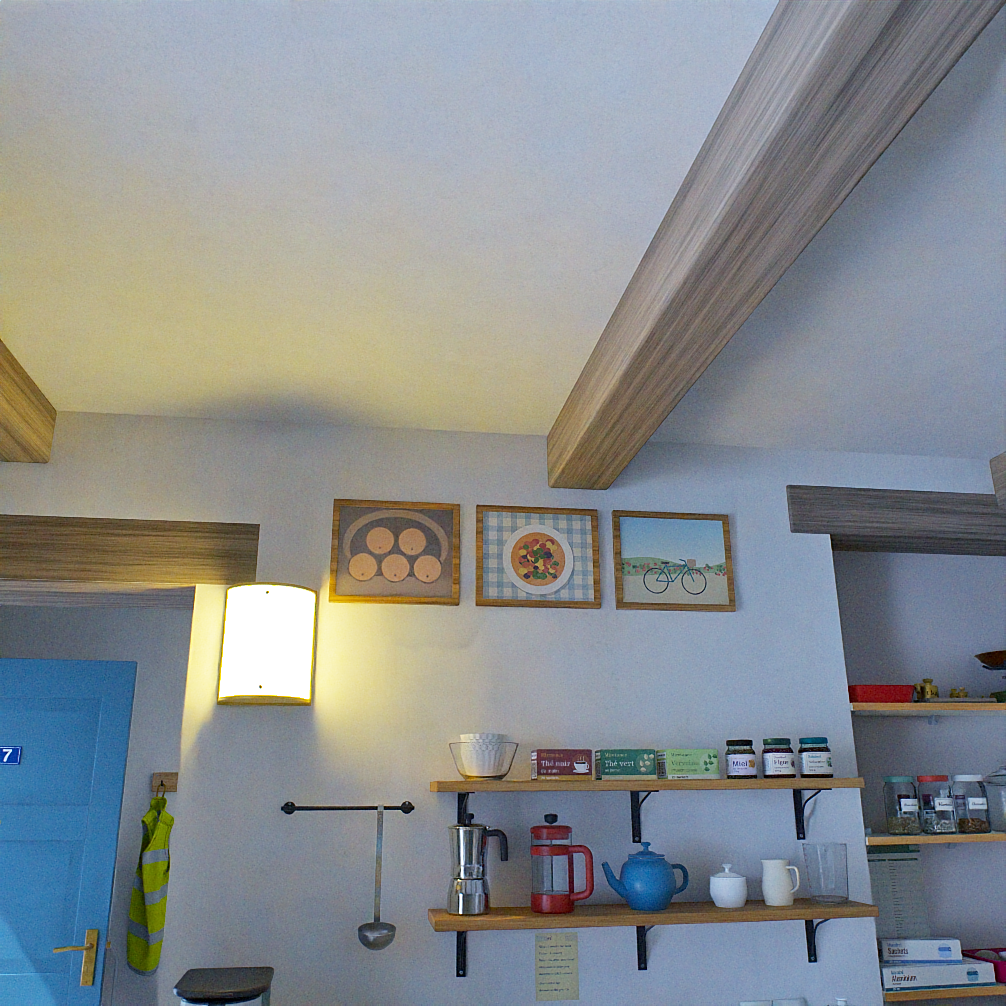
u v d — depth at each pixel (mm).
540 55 1234
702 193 1386
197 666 2224
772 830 2316
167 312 1889
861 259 1714
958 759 2641
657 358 1758
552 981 2128
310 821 2156
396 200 1538
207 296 1829
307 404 2342
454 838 2061
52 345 2022
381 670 2290
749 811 2322
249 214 1571
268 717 2214
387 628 2325
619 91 1299
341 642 2296
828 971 2230
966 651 2751
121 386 2229
